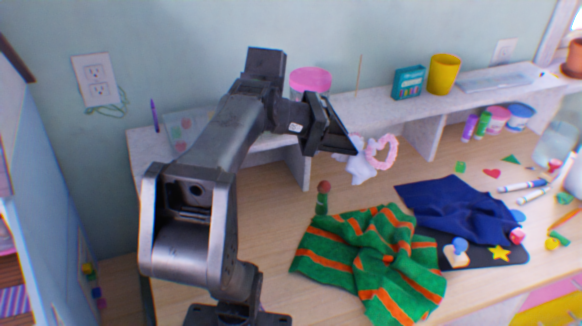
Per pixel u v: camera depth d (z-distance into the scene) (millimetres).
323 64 1039
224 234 408
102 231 1104
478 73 1187
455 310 794
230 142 475
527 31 1217
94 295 937
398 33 1063
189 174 416
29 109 767
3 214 555
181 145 855
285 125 680
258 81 598
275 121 622
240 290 604
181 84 939
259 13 905
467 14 1104
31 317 704
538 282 848
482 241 914
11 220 516
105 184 1023
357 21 1001
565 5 1186
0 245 775
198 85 955
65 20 783
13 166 613
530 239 936
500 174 1104
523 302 964
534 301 986
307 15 947
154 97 935
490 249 901
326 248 893
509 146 1206
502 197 1039
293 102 692
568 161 1158
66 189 927
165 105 955
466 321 1150
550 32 1228
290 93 1055
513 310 977
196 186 453
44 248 676
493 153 1178
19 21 758
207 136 482
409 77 1027
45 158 805
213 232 408
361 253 851
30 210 647
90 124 919
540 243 927
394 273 833
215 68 945
